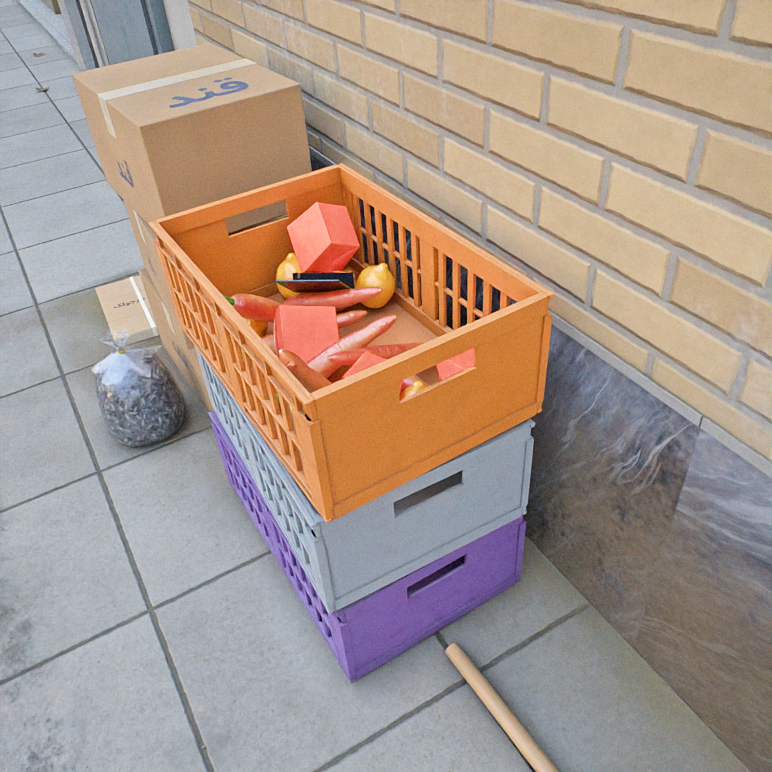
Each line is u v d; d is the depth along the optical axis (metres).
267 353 0.795
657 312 0.813
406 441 0.851
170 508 1.424
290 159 1.321
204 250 1.137
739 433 0.774
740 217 0.673
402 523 0.952
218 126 1.211
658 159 0.732
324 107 1.388
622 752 1.014
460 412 0.879
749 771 0.984
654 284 0.801
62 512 1.435
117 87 1.307
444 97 1.022
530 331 0.870
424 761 1.022
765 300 0.683
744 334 0.719
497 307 1.108
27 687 1.148
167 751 1.056
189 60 1.418
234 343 0.906
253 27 1.552
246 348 0.858
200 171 1.234
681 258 0.754
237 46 1.682
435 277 1.069
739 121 0.638
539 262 0.972
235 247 1.164
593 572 1.154
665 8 0.660
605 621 1.173
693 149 0.690
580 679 1.100
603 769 0.998
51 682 1.152
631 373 0.884
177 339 1.613
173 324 1.577
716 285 0.727
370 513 0.905
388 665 1.138
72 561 1.338
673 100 0.690
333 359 0.943
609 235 0.835
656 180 0.744
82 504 1.448
